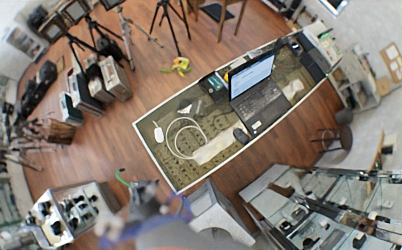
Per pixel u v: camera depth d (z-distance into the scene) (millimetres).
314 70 744
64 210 1035
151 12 1984
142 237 166
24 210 1085
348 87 1557
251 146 1659
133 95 1755
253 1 2037
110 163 1636
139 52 1850
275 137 1672
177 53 1836
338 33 1296
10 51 1012
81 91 1305
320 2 1206
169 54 1835
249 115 752
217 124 766
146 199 266
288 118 1704
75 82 1249
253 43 1864
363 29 790
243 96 767
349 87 1679
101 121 1712
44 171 1599
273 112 754
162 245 144
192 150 748
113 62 1462
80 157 1644
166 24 1925
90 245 1439
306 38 757
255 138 754
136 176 1616
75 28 2033
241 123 766
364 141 968
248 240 693
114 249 1452
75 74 1271
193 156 744
